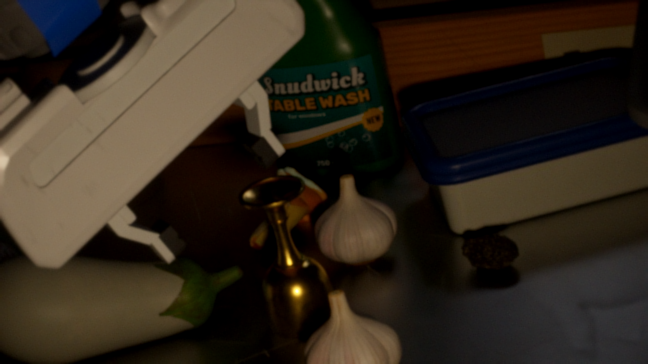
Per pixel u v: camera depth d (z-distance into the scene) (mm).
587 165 1003
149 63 752
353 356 833
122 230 768
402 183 1120
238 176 1202
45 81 755
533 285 932
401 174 1136
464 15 1172
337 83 1110
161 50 754
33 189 734
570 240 977
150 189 1217
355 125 1124
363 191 1122
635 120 808
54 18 689
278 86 1126
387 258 1011
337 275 1004
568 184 1008
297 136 1140
